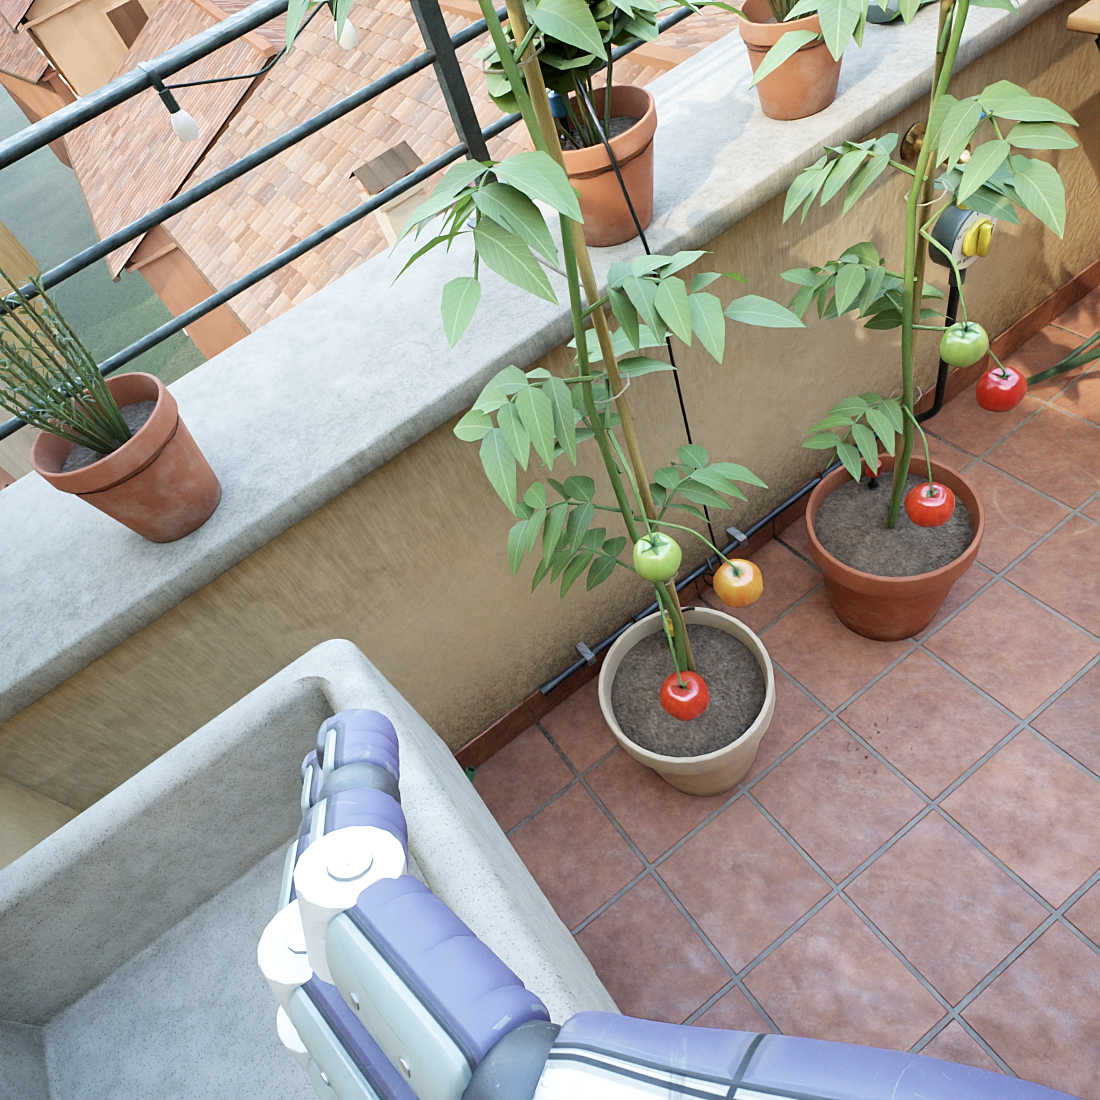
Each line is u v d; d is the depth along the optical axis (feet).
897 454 3.848
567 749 4.665
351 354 3.276
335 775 0.381
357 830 0.340
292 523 2.903
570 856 4.283
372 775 0.380
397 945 0.286
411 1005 0.268
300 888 0.311
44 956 1.990
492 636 4.142
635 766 4.485
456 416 3.183
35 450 2.625
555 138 1.898
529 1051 0.250
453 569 3.686
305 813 0.465
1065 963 3.410
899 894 3.741
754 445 4.467
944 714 4.179
